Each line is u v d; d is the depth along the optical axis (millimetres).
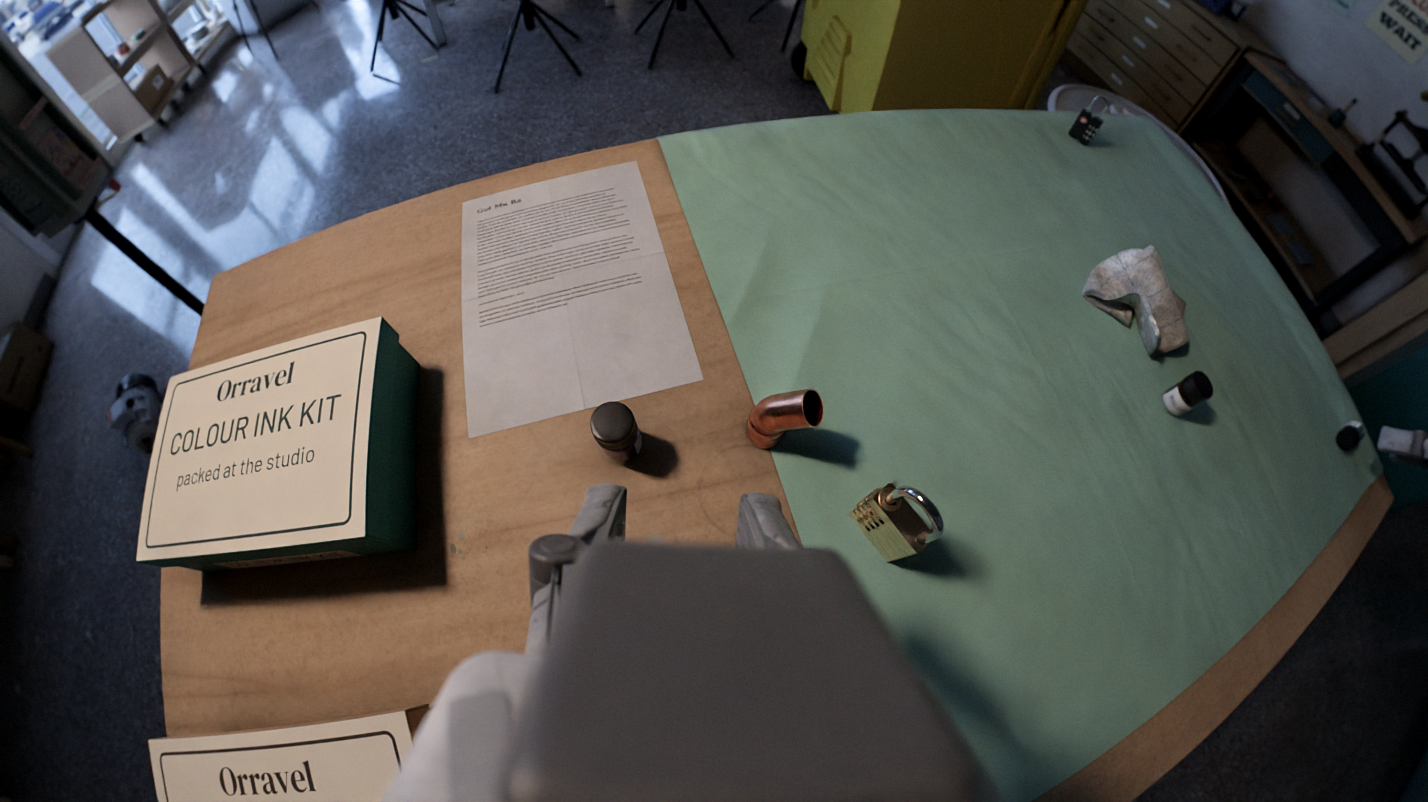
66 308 1405
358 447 248
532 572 112
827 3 1448
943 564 288
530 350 347
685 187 418
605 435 277
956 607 277
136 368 1270
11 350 1064
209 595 255
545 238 392
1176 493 307
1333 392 352
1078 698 247
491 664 57
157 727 782
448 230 397
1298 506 298
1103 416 334
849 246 394
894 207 417
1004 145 470
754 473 313
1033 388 343
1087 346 362
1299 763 760
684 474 312
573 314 360
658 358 346
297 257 388
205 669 232
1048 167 464
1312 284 1344
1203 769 817
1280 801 720
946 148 458
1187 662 250
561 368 341
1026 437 326
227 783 159
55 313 1393
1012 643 265
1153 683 246
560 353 346
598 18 2182
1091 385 346
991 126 479
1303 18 1110
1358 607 952
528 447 316
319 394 261
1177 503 303
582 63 1967
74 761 654
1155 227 437
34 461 1064
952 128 470
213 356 340
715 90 1868
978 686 255
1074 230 422
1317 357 371
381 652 255
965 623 272
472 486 304
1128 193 460
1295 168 1465
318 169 1695
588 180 422
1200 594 271
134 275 1475
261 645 246
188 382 261
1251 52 1222
